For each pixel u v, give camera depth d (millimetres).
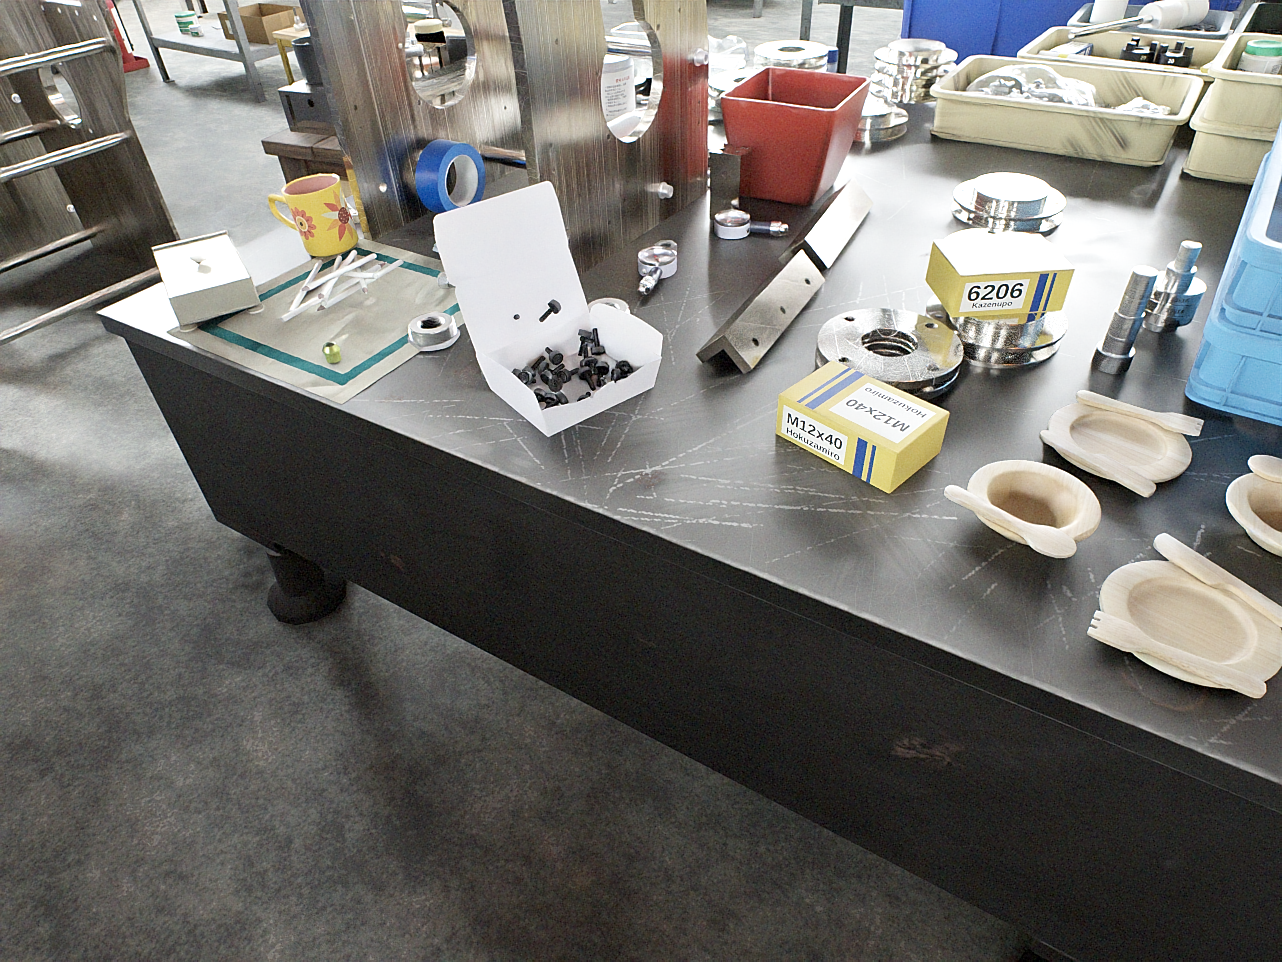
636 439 900
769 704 867
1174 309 991
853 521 788
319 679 1436
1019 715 684
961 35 2290
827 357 943
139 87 4569
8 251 2866
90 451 1976
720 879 1147
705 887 1140
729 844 1184
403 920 1122
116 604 1590
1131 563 718
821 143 1267
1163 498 796
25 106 2608
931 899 1116
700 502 817
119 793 1284
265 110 4128
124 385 2197
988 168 1470
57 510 1813
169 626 1542
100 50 2148
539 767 1290
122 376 2233
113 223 2722
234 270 1151
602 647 984
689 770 1276
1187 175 1410
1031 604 701
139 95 4440
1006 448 863
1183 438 845
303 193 1288
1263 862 636
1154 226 1261
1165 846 681
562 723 1349
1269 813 606
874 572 737
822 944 1078
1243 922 683
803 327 1070
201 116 4091
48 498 1846
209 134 3860
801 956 1068
